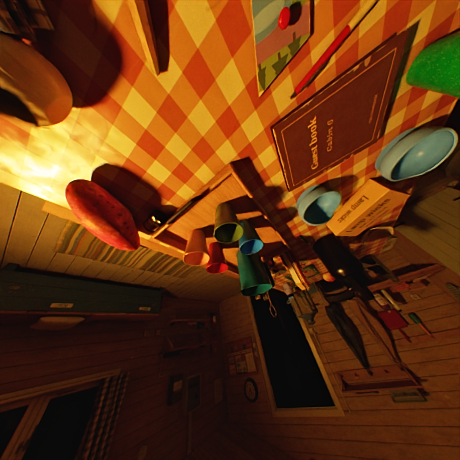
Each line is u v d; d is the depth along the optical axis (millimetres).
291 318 7753
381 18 189
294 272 582
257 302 4785
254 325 2870
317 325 2257
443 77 200
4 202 892
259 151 290
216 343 2980
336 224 507
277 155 304
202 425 2093
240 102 226
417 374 1537
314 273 1037
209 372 2553
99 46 163
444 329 1557
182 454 1774
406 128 317
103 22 153
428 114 303
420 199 1821
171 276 2103
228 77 202
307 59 204
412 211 1782
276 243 583
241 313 3188
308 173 332
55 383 1333
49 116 159
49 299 1344
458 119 973
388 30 199
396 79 244
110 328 1839
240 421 2314
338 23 185
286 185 368
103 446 1297
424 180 1578
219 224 296
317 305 2375
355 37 198
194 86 202
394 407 1533
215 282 2638
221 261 425
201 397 2273
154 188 305
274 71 203
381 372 1674
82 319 1452
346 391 1665
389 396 1581
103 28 155
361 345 1877
